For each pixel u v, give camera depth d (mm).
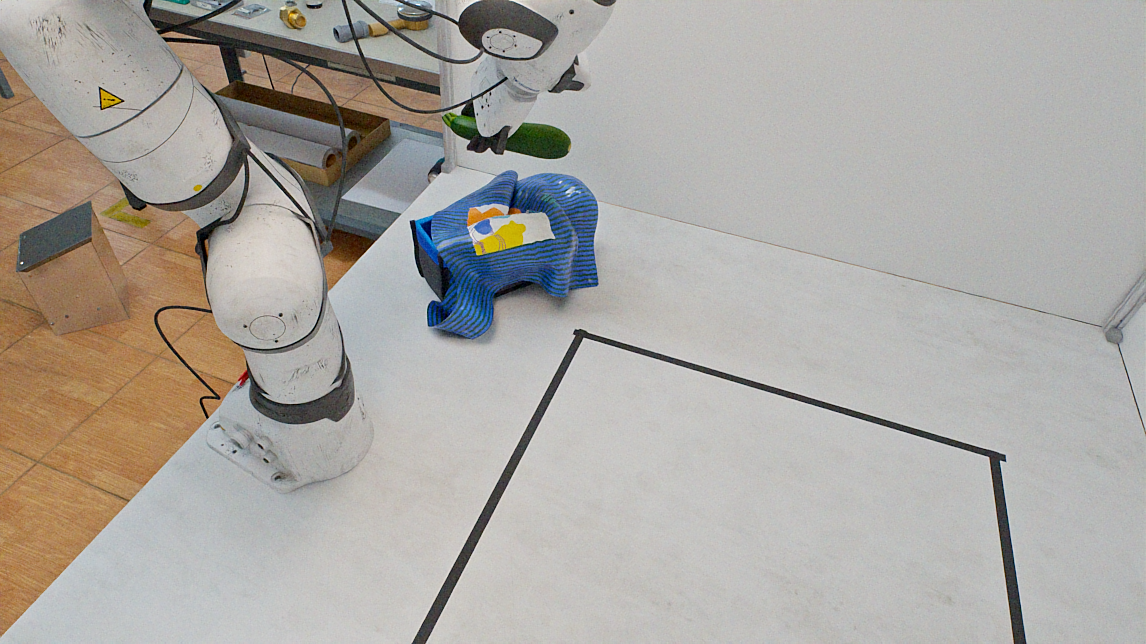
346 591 835
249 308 657
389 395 1054
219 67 3393
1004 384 1143
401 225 1359
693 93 1245
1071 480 1012
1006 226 1206
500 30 785
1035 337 1230
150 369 2008
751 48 1163
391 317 1174
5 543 1611
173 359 2040
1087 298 1237
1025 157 1126
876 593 871
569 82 927
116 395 1935
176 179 625
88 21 541
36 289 1966
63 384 1952
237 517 896
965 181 1181
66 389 1940
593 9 793
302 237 720
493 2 764
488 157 1484
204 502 908
